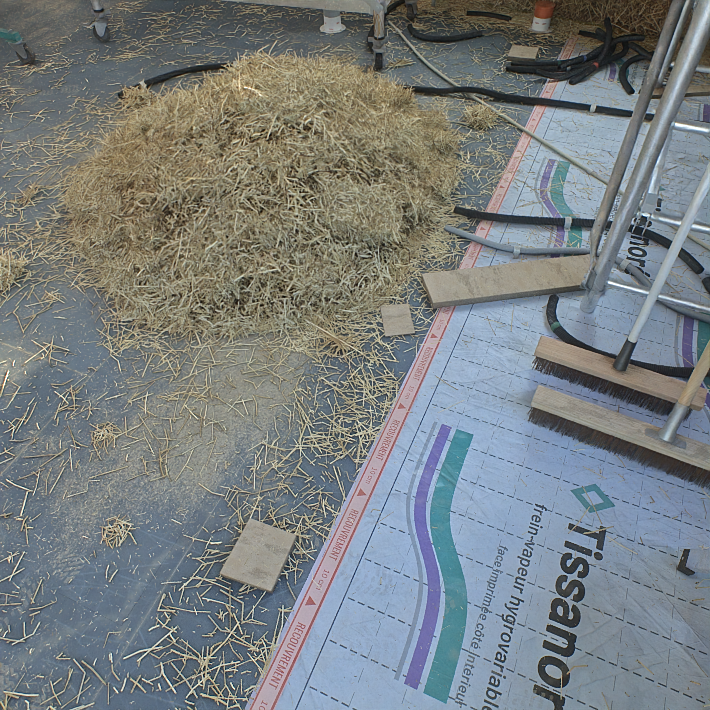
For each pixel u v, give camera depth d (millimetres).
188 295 1980
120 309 1972
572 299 1944
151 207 2091
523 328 1865
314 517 1466
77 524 1470
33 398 1730
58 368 1809
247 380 1753
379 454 1576
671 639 1260
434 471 1539
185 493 1518
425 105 2842
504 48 3235
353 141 2153
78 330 1913
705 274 2005
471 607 1313
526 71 3027
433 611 1310
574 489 1496
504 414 1652
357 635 1282
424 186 2317
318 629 1293
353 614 1311
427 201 2193
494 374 1747
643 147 1465
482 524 1440
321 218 2005
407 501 1485
